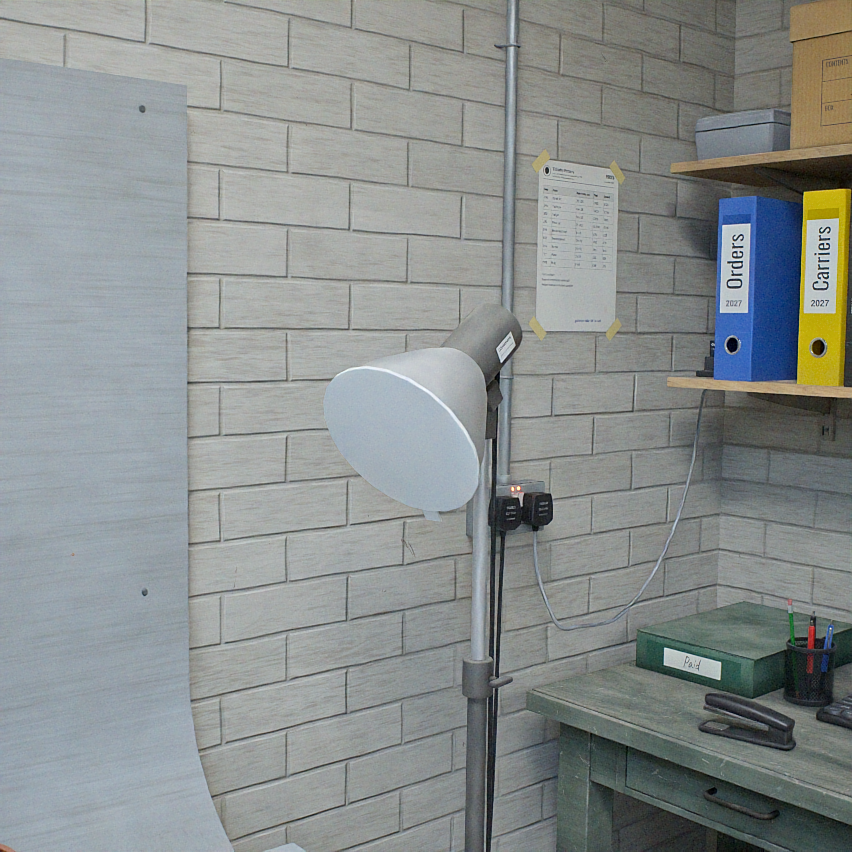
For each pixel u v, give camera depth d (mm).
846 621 2211
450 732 1969
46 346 1425
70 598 1470
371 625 1839
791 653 2015
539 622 2090
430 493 1441
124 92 1464
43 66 1394
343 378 1388
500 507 1903
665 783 1829
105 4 1475
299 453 1725
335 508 1776
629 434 2213
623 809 2292
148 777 1527
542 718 2116
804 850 1640
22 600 1429
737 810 1685
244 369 1653
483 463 1543
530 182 1992
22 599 1429
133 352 1501
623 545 2226
